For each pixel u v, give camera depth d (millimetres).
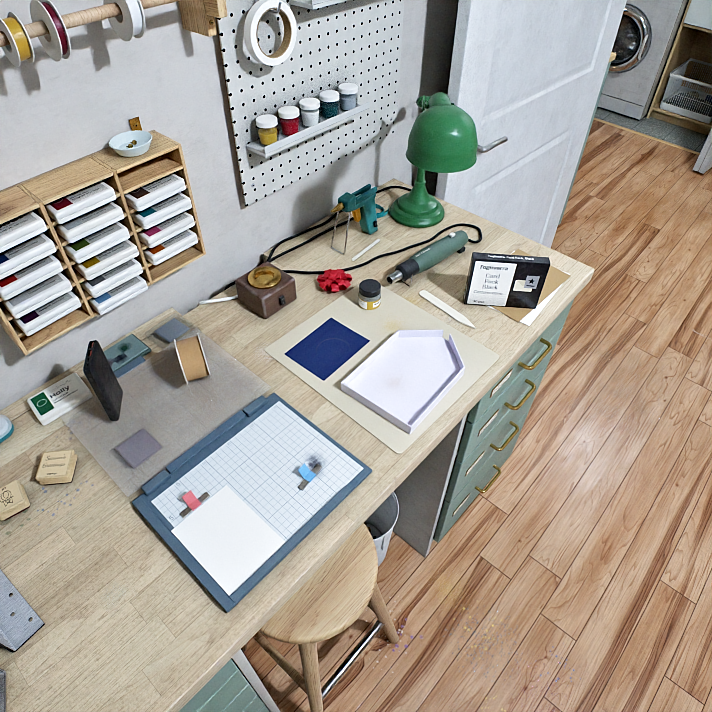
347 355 996
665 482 1764
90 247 798
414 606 1493
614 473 1791
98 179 767
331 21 1017
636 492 1740
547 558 1588
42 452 846
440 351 1001
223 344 1018
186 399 925
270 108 1016
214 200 1059
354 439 870
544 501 1720
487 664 1386
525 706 1314
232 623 671
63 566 718
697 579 1534
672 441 1880
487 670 1375
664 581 1532
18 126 722
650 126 3780
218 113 962
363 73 1158
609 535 1636
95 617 672
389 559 1588
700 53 3840
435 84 1419
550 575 1551
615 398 2018
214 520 760
